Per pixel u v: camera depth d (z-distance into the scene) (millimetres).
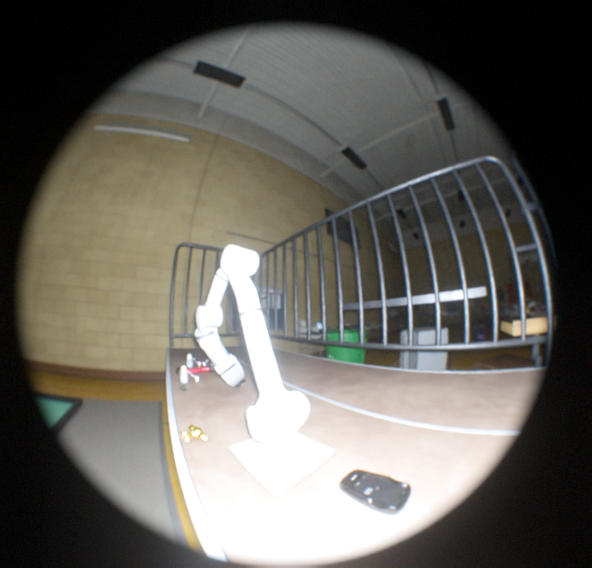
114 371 1747
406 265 790
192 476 173
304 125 4239
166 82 1739
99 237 1764
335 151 5142
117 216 1969
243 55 1563
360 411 429
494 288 402
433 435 222
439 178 5284
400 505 86
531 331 235
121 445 630
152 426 1044
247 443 297
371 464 207
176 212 2696
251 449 276
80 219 1468
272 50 1505
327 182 5979
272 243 3976
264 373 298
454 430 200
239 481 186
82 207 1463
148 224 2361
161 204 2506
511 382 216
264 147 4217
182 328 2633
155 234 2447
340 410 456
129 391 1554
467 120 1831
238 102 3150
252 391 632
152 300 2364
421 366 1508
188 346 2650
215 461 230
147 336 2237
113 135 1564
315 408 486
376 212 8967
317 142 5016
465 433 172
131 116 1711
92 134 1187
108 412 937
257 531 85
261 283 2023
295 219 4564
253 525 95
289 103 3358
